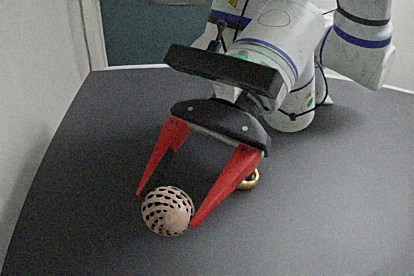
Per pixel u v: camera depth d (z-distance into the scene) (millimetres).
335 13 566
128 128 738
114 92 859
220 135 344
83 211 569
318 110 815
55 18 1170
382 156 693
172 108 359
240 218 563
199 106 346
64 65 1392
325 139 726
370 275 475
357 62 612
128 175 632
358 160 678
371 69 599
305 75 387
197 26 1486
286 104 447
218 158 668
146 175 349
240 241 530
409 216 562
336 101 860
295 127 513
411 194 606
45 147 1290
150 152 679
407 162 682
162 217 320
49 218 555
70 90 1524
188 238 534
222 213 570
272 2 349
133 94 848
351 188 616
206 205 317
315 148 700
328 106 835
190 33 1524
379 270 480
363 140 733
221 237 536
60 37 1277
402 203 587
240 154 320
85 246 518
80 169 644
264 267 496
